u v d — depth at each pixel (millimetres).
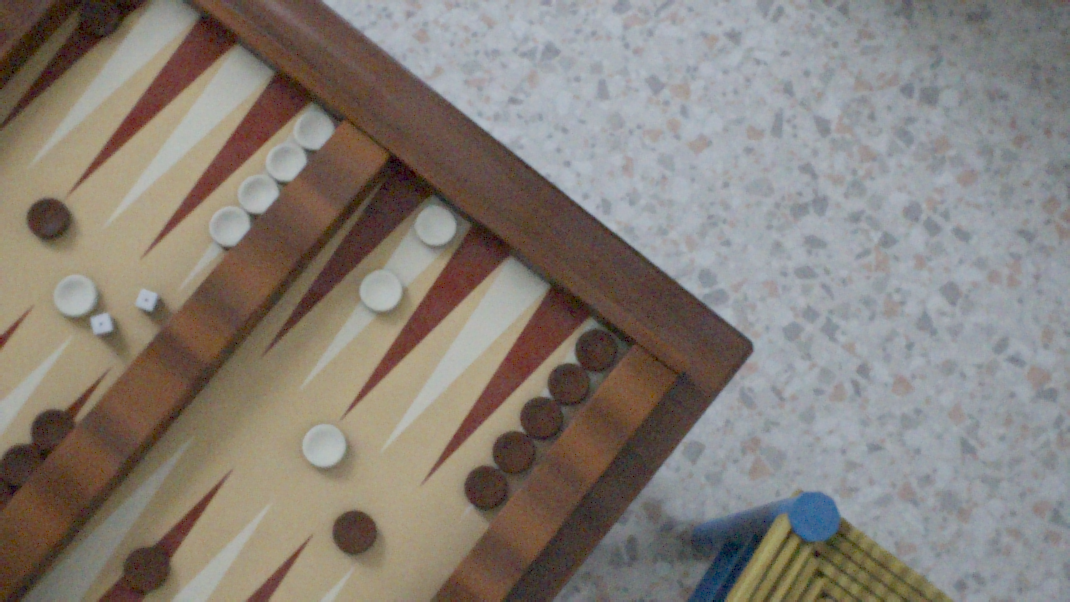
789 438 1297
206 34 914
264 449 859
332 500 854
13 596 819
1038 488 1291
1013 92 1370
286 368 870
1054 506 1288
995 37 1382
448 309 879
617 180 1344
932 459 1295
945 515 1285
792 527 829
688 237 1334
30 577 822
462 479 858
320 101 887
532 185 905
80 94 904
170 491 853
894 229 1340
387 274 876
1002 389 1310
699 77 1367
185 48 912
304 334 874
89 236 885
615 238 899
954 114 1364
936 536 1281
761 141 1355
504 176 906
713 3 1384
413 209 892
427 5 1378
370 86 917
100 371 867
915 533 1281
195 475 855
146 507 851
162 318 875
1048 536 1282
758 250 1333
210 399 865
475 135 911
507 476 859
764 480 1288
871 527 1281
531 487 831
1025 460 1296
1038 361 1316
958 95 1369
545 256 860
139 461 853
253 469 857
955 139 1359
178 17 916
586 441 837
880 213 1343
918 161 1354
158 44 912
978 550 1279
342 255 885
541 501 829
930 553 1277
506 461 854
